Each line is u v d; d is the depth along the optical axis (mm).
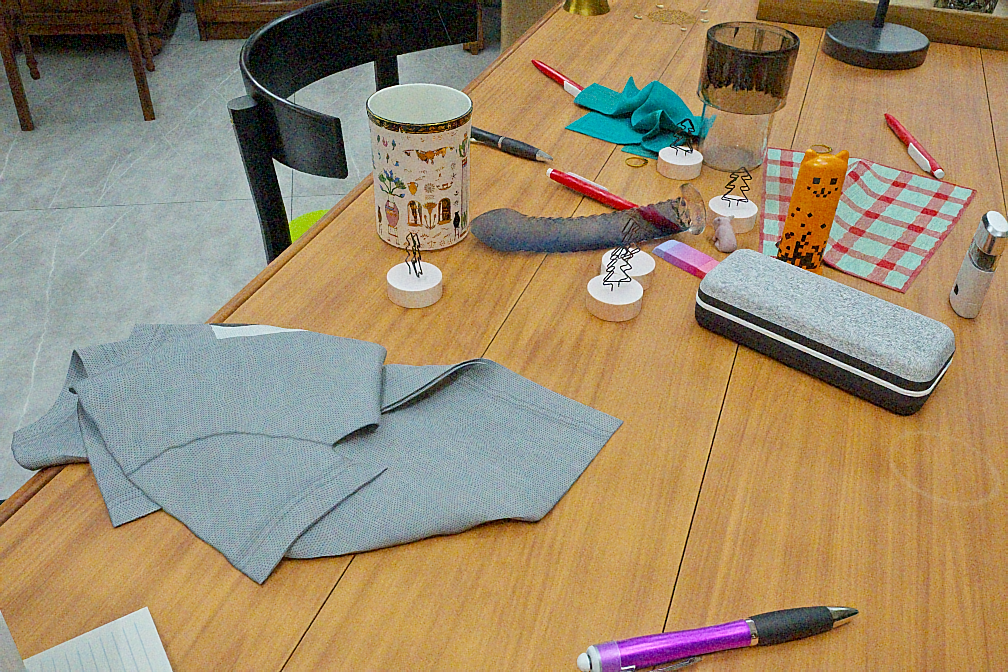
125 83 2929
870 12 1157
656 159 854
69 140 2578
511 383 576
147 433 508
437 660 420
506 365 598
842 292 600
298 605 442
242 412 518
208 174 2440
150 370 534
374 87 2973
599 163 847
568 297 665
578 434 543
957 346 630
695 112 951
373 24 1237
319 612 439
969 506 509
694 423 558
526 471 509
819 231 669
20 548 466
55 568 456
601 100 945
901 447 546
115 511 484
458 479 492
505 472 504
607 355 610
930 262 720
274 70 1120
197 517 479
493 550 473
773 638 425
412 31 1264
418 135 648
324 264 692
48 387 1719
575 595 452
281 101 918
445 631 433
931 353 552
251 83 957
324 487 483
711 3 1263
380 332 624
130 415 516
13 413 1658
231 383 533
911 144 876
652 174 832
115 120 2698
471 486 488
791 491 514
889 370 555
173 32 3332
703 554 475
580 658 411
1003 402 583
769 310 594
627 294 643
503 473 503
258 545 460
